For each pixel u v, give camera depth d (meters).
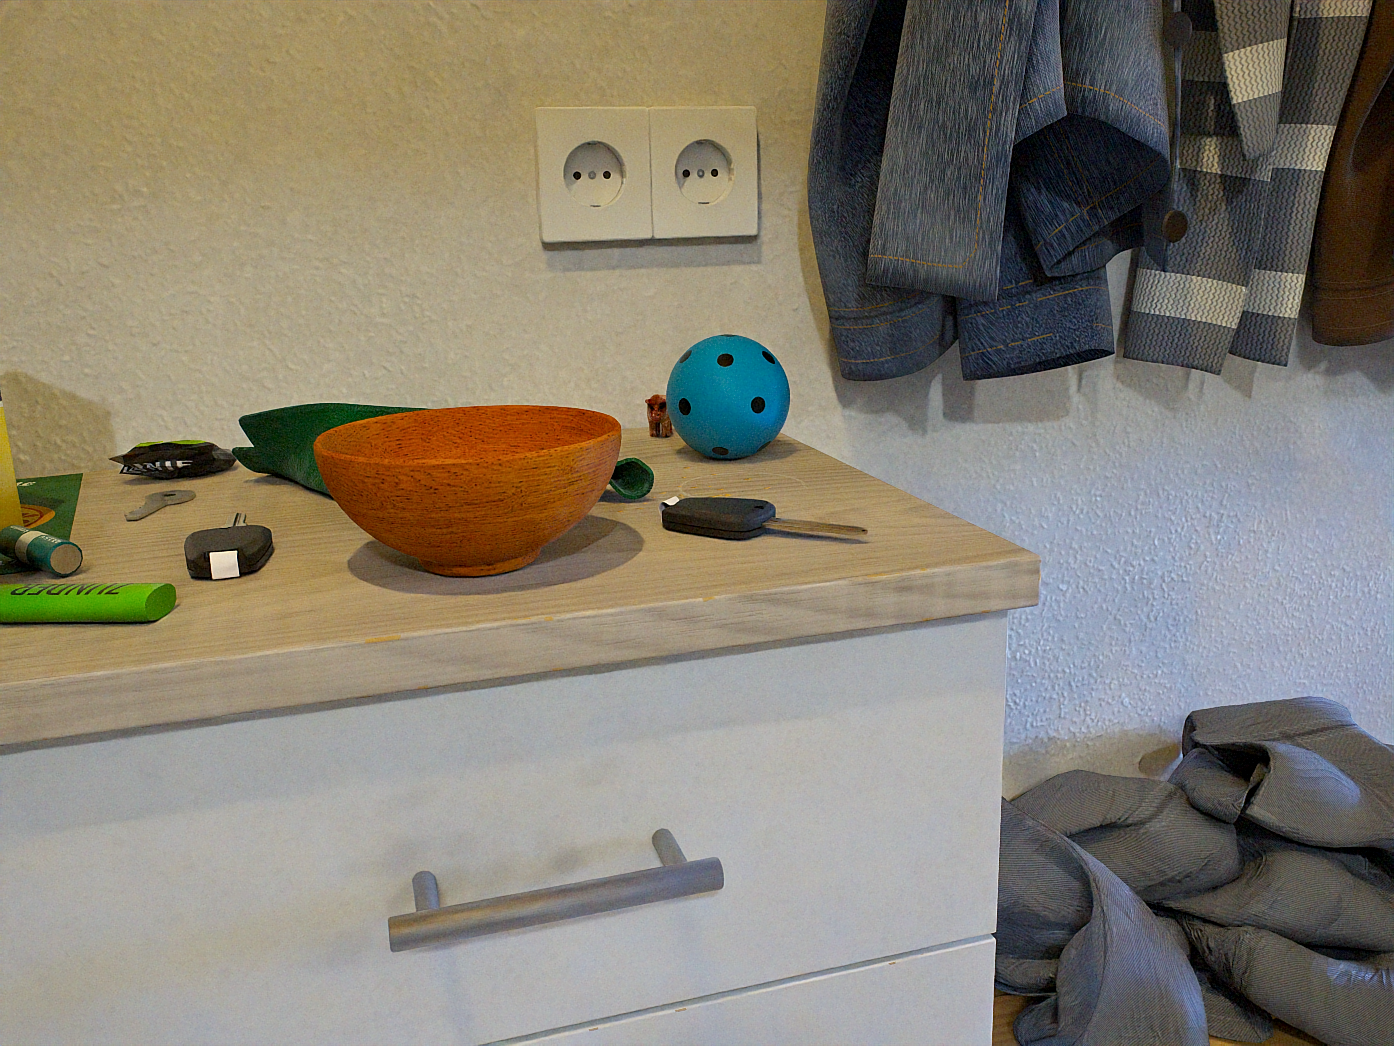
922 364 0.777
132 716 0.387
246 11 0.669
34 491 0.638
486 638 0.416
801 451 0.690
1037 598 0.480
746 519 0.505
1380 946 0.732
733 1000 0.497
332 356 0.726
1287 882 0.740
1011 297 0.759
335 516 0.569
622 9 0.728
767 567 0.470
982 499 0.883
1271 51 0.716
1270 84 0.720
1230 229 0.796
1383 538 1.006
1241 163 0.782
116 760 0.401
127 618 0.419
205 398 0.710
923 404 0.850
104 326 0.685
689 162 0.761
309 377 0.725
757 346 0.655
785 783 0.480
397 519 0.431
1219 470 0.940
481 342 0.750
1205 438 0.929
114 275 0.681
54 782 0.397
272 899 0.428
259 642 0.402
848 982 0.512
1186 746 0.982
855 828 0.495
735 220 0.767
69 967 0.412
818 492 0.590
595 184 0.747
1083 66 0.637
